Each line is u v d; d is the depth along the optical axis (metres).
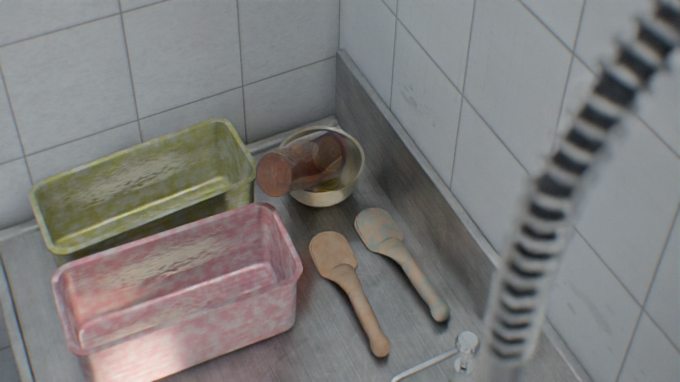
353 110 1.663
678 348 1.013
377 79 1.569
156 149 1.540
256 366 1.379
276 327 1.403
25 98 1.438
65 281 1.352
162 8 1.460
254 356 1.392
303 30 1.626
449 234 1.434
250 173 1.516
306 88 1.712
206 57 1.559
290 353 1.396
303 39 1.638
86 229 1.557
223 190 1.458
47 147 1.513
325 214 1.595
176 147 1.559
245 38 1.575
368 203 1.614
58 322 1.428
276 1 1.560
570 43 1.041
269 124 1.722
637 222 1.018
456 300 1.471
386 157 1.582
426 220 1.500
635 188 1.005
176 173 1.592
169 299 1.461
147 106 1.561
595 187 1.073
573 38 1.033
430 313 1.453
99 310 1.421
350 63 1.635
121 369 1.305
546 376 1.272
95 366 1.276
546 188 0.408
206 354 1.370
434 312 1.427
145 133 1.594
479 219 1.365
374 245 1.542
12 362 1.770
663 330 1.029
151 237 1.387
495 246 1.342
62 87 1.459
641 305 1.054
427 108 1.423
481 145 1.297
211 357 1.380
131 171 1.537
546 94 1.113
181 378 1.363
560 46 1.060
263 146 1.693
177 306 1.452
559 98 1.090
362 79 1.605
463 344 1.273
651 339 1.054
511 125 1.208
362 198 1.622
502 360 0.475
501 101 1.214
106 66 1.475
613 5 0.955
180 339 1.320
